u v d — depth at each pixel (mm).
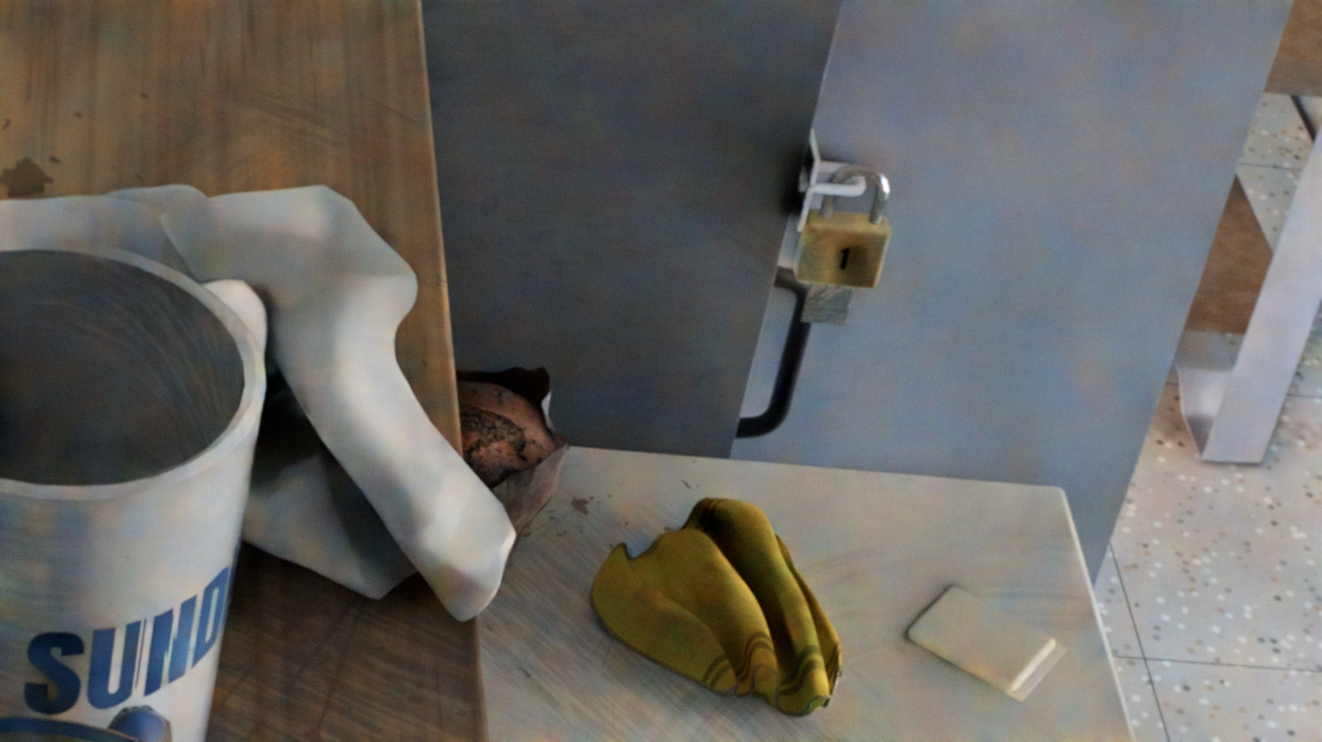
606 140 1574
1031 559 1615
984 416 2676
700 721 1494
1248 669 3025
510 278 1620
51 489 644
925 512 1628
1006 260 2580
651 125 1571
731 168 1589
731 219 1608
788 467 1637
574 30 1534
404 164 910
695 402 1677
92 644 671
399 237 885
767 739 1492
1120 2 2437
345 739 744
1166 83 2483
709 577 1512
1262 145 3691
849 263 1630
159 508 655
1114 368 2650
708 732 1489
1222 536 3162
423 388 840
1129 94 2488
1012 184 2536
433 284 872
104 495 646
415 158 913
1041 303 2607
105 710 685
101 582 661
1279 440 3290
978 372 2648
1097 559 2775
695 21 1536
